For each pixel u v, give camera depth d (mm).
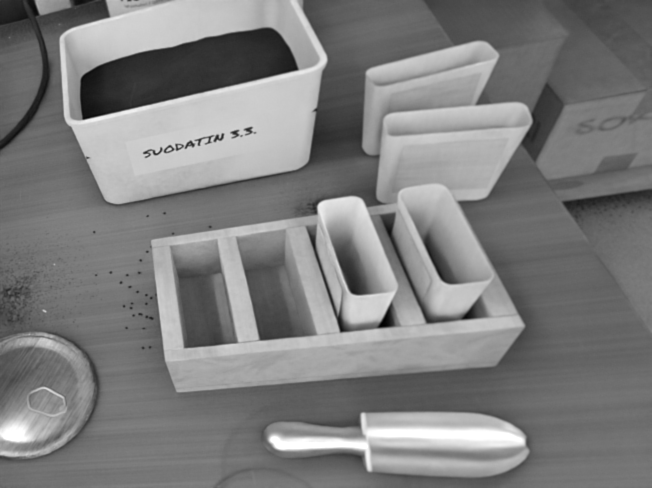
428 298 331
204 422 386
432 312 335
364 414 337
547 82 958
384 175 414
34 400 428
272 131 440
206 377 379
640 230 1086
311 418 368
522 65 848
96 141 447
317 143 493
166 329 372
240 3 483
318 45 403
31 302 484
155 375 415
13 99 654
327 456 352
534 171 420
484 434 330
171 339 367
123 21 497
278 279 421
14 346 461
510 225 402
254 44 476
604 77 931
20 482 398
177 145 450
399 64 417
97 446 397
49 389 428
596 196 1148
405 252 349
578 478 311
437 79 403
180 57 494
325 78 533
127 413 405
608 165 1031
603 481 307
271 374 372
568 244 383
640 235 1081
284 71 453
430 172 399
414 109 423
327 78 533
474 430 331
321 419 366
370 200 446
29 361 449
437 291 316
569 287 368
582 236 384
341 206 360
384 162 404
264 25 499
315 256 372
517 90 885
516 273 382
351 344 334
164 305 383
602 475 309
